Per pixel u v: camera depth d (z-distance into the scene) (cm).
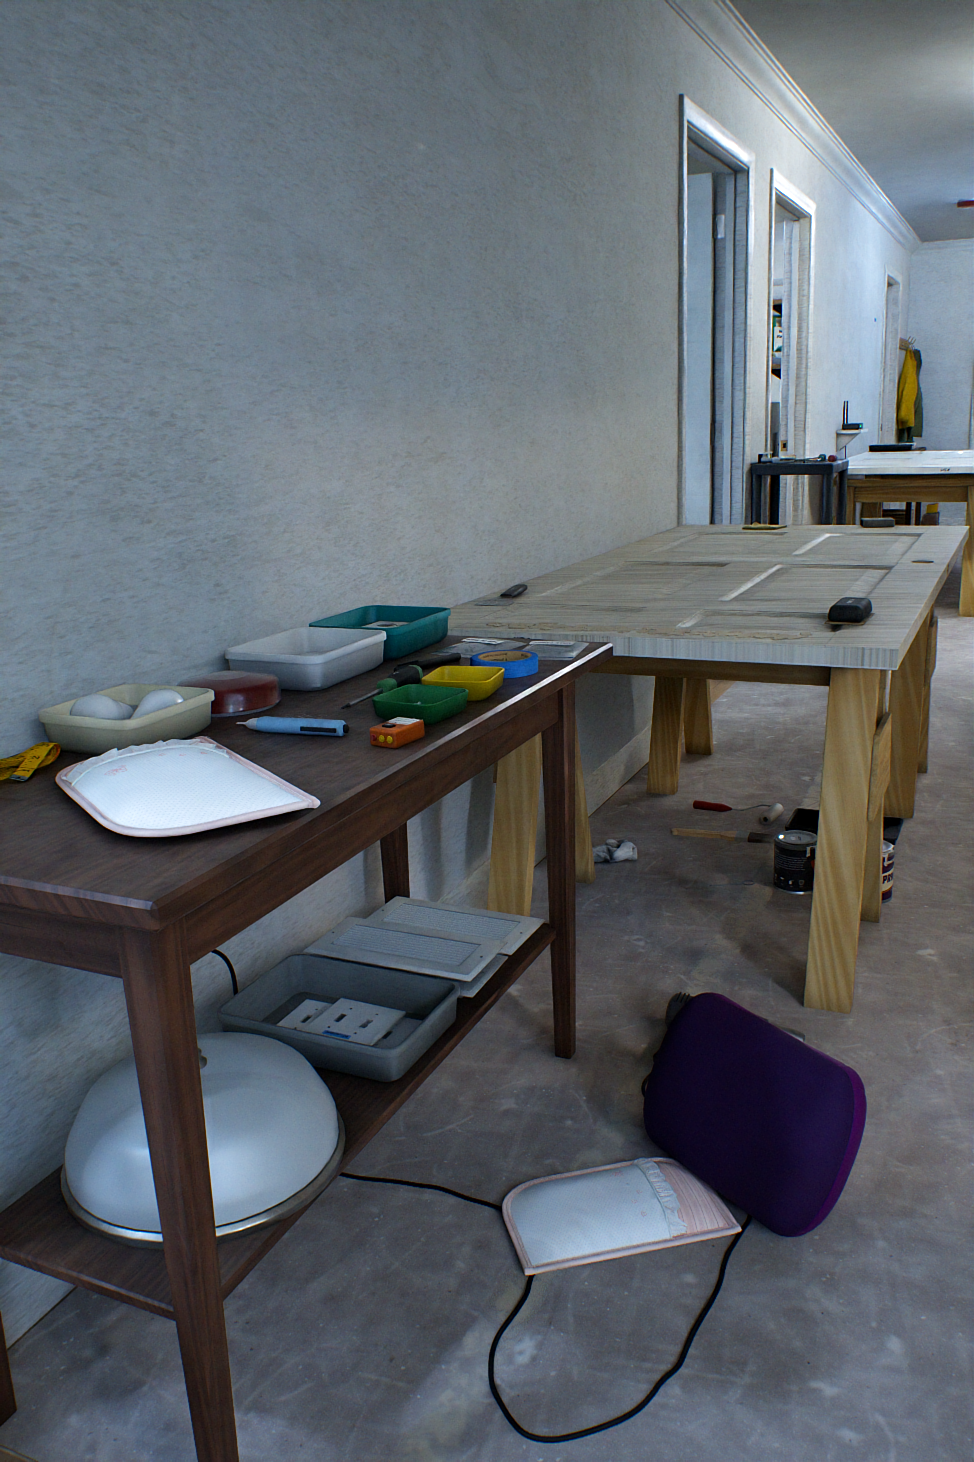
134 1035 109.6
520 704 164.9
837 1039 217.4
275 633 196.2
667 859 308.0
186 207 167.9
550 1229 165.7
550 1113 198.1
